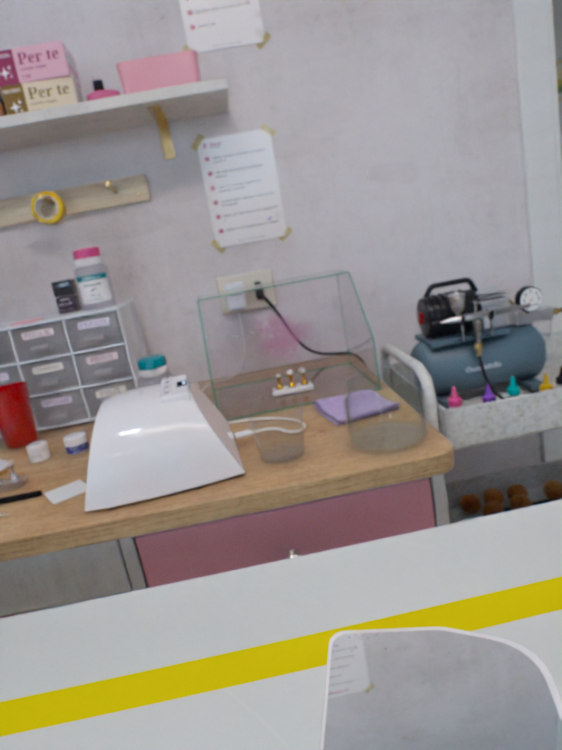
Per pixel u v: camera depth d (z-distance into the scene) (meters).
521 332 0.970
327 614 0.448
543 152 1.138
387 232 1.161
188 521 0.626
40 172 1.077
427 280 1.192
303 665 0.399
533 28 1.080
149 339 1.171
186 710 0.378
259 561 0.680
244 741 0.346
